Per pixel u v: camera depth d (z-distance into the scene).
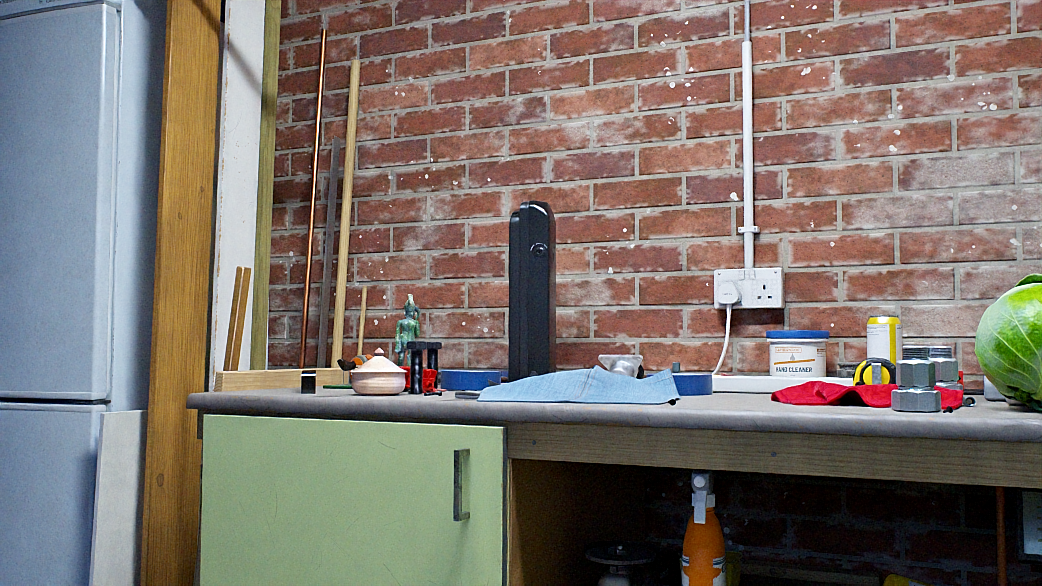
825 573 1.793
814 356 1.921
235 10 2.270
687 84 2.202
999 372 1.286
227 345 1.948
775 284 2.060
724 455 1.336
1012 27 1.922
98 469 2.016
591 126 2.304
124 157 2.170
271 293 2.693
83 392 2.092
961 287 1.936
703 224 2.171
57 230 2.137
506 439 1.476
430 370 1.792
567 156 2.324
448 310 2.448
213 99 2.209
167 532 2.098
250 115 2.319
